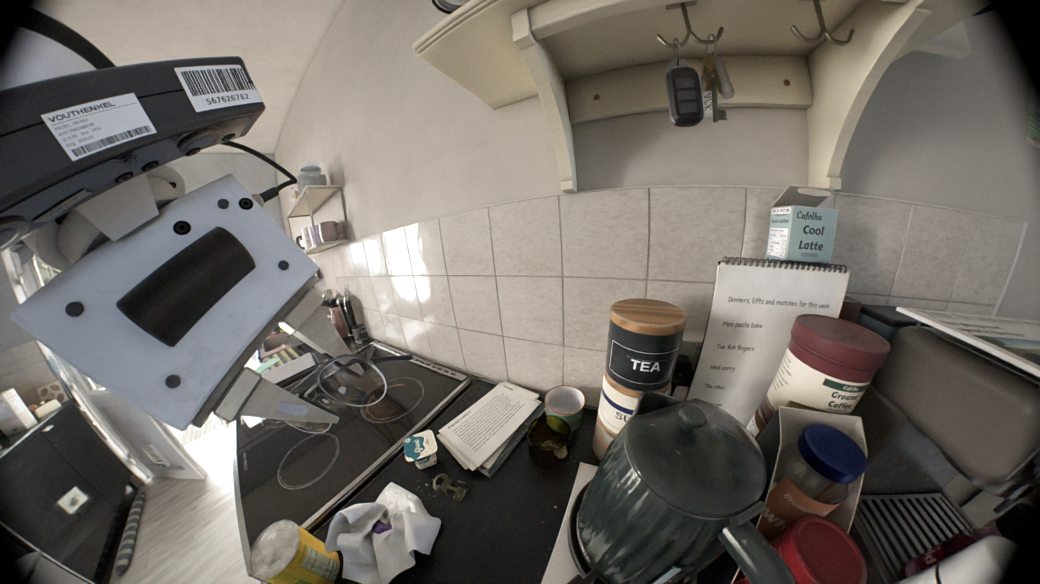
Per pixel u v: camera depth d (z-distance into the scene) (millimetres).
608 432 295
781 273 171
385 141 519
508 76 253
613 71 230
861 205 114
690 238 273
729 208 230
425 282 599
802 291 159
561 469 324
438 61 202
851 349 84
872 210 105
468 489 300
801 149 148
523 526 236
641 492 113
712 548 76
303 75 688
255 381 72
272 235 88
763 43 105
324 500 237
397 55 399
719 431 123
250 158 1113
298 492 237
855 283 142
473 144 400
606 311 379
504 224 422
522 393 502
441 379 598
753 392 215
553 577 163
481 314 530
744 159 200
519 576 170
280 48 467
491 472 322
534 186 375
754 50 120
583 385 453
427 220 523
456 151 424
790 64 106
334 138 658
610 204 318
